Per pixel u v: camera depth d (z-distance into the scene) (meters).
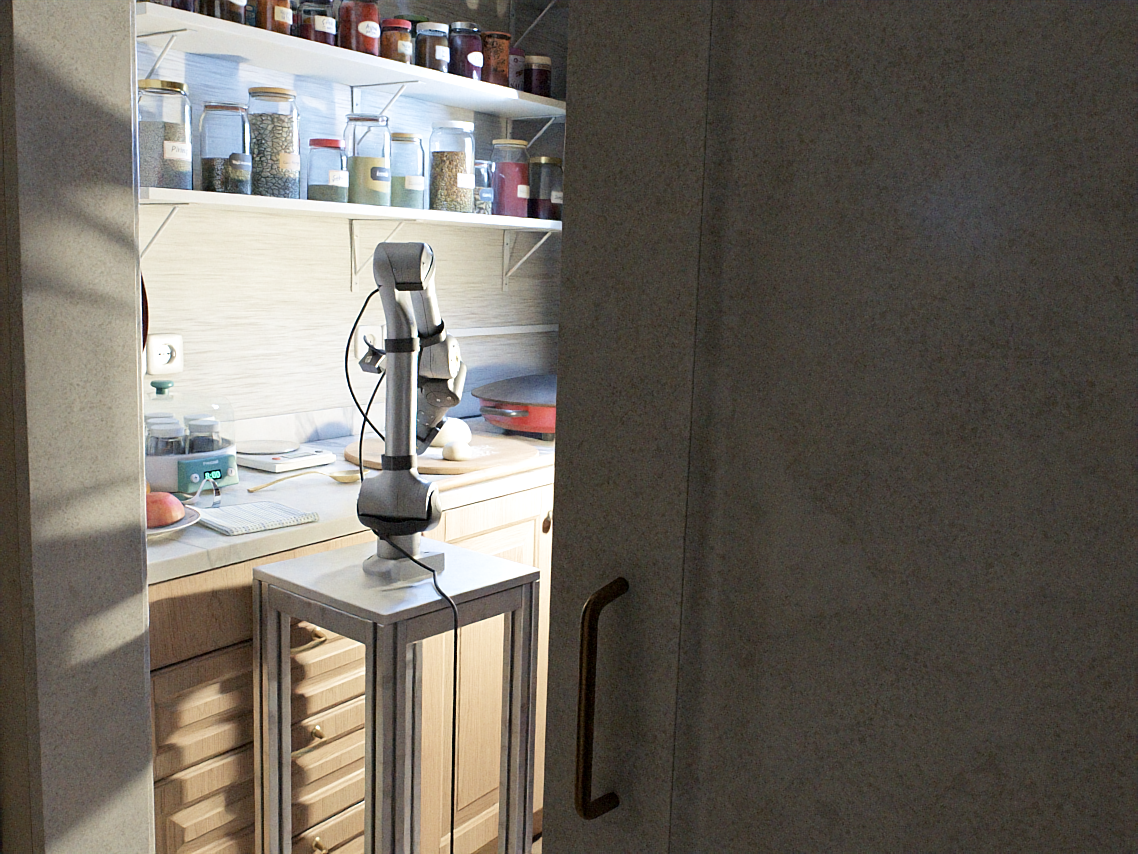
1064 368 0.586
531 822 1.731
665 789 0.757
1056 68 0.573
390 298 1.577
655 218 0.716
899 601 0.651
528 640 1.682
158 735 1.583
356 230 2.557
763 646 0.705
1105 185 0.565
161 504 1.664
